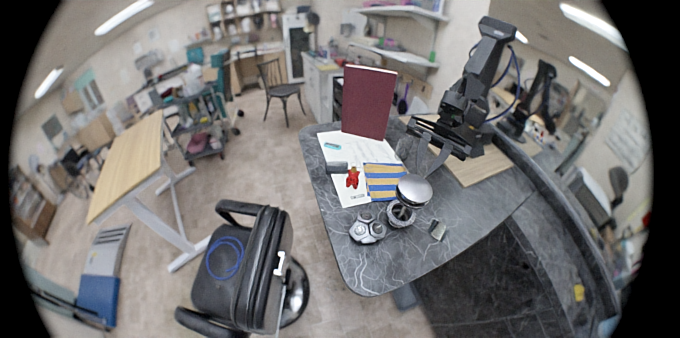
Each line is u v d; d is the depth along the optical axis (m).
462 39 0.593
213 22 2.243
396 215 0.356
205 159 1.926
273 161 1.886
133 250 1.026
